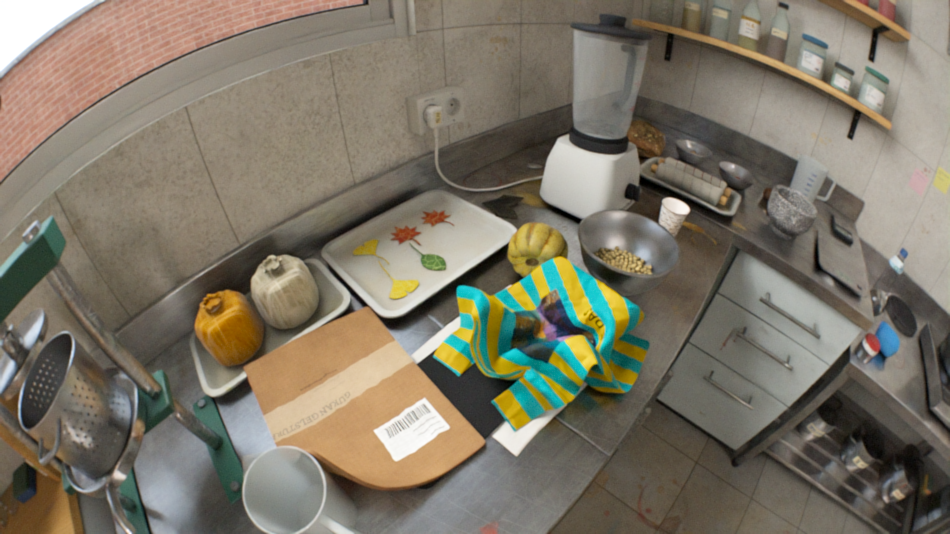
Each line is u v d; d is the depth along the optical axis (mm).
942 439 282
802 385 708
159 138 343
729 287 791
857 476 720
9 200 160
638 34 451
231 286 536
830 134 734
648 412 524
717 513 923
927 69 280
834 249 629
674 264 482
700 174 796
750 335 796
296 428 387
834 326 581
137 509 257
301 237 608
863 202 719
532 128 950
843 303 528
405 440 383
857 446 725
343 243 649
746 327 796
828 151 768
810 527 759
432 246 647
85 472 159
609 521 972
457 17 608
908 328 558
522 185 815
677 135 1136
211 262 502
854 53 509
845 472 750
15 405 177
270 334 499
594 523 973
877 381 488
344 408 413
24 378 102
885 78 406
